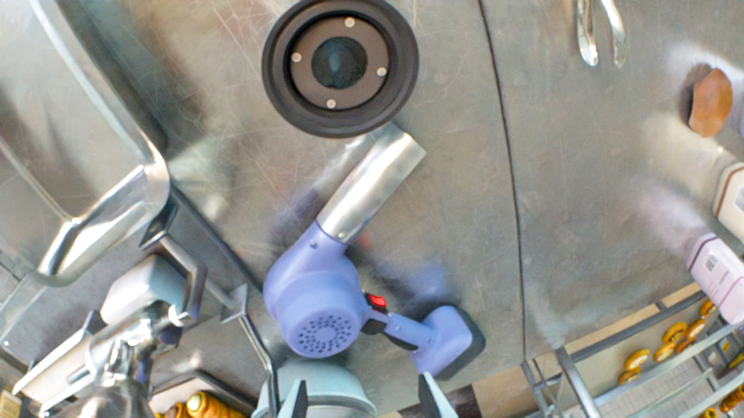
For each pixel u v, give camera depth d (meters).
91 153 0.192
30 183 0.180
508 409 3.261
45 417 1.368
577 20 0.189
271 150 0.245
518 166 0.301
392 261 0.361
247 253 0.312
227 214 0.276
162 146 0.196
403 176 0.249
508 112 0.257
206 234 0.274
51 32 0.084
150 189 0.180
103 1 0.116
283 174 0.263
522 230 0.364
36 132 0.157
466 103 0.246
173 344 0.249
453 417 0.096
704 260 0.442
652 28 0.195
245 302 0.308
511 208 0.338
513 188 0.324
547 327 0.535
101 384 0.199
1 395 1.126
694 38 0.195
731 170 0.325
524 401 3.205
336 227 0.260
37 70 0.123
